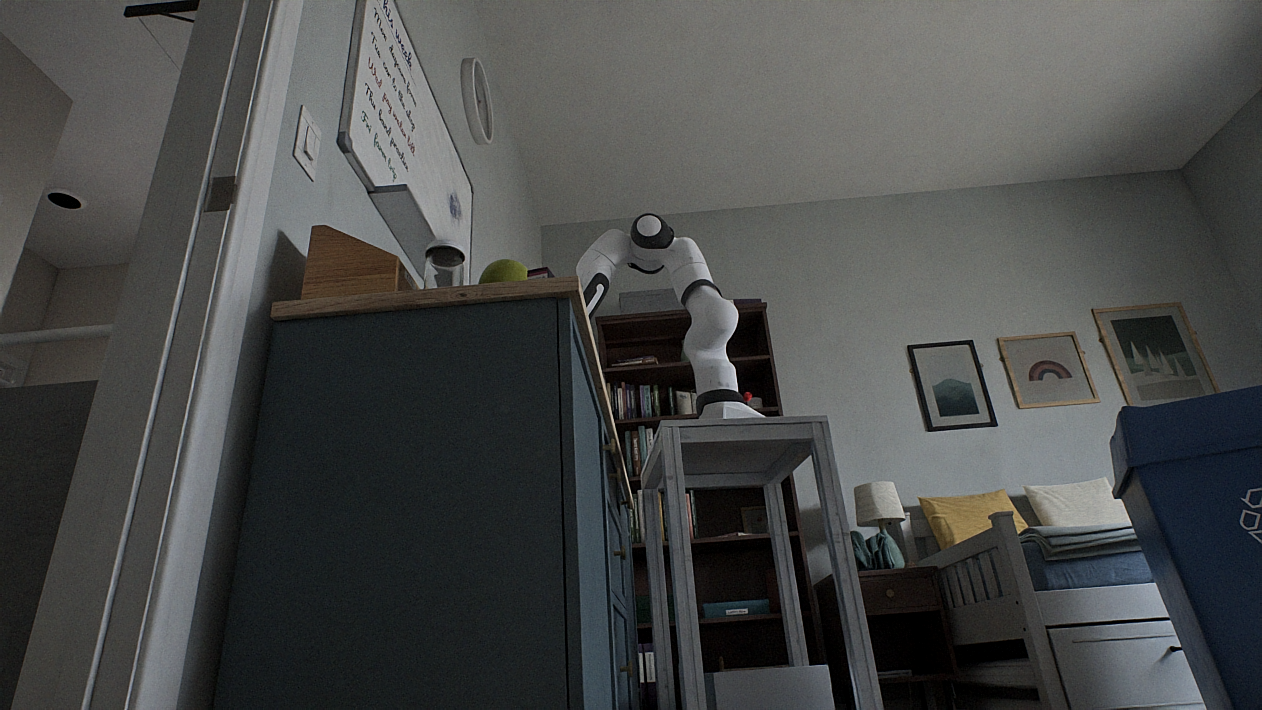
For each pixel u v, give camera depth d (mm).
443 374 989
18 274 3929
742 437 1574
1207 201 3877
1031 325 3702
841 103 3396
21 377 3877
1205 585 1721
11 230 2713
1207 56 3275
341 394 986
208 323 907
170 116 1060
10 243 2704
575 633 841
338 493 927
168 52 2877
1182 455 1804
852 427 3531
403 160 1707
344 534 905
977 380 3587
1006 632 2333
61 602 768
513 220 3230
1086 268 3820
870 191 4049
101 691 729
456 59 2387
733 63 3128
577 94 3232
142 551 786
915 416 3536
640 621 2925
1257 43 3223
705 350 1911
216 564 887
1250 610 1669
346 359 1008
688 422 1575
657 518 1890
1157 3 2984
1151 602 2183
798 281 3888
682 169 3763
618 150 3594
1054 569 2270
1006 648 3085
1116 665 2102
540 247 4041
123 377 878
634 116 3383
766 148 3655
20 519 989
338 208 1340
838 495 1536
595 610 1090
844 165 3822
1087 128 3678
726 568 3263
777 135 3571
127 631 752
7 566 961
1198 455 1790
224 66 1076
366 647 847
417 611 861
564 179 3773
